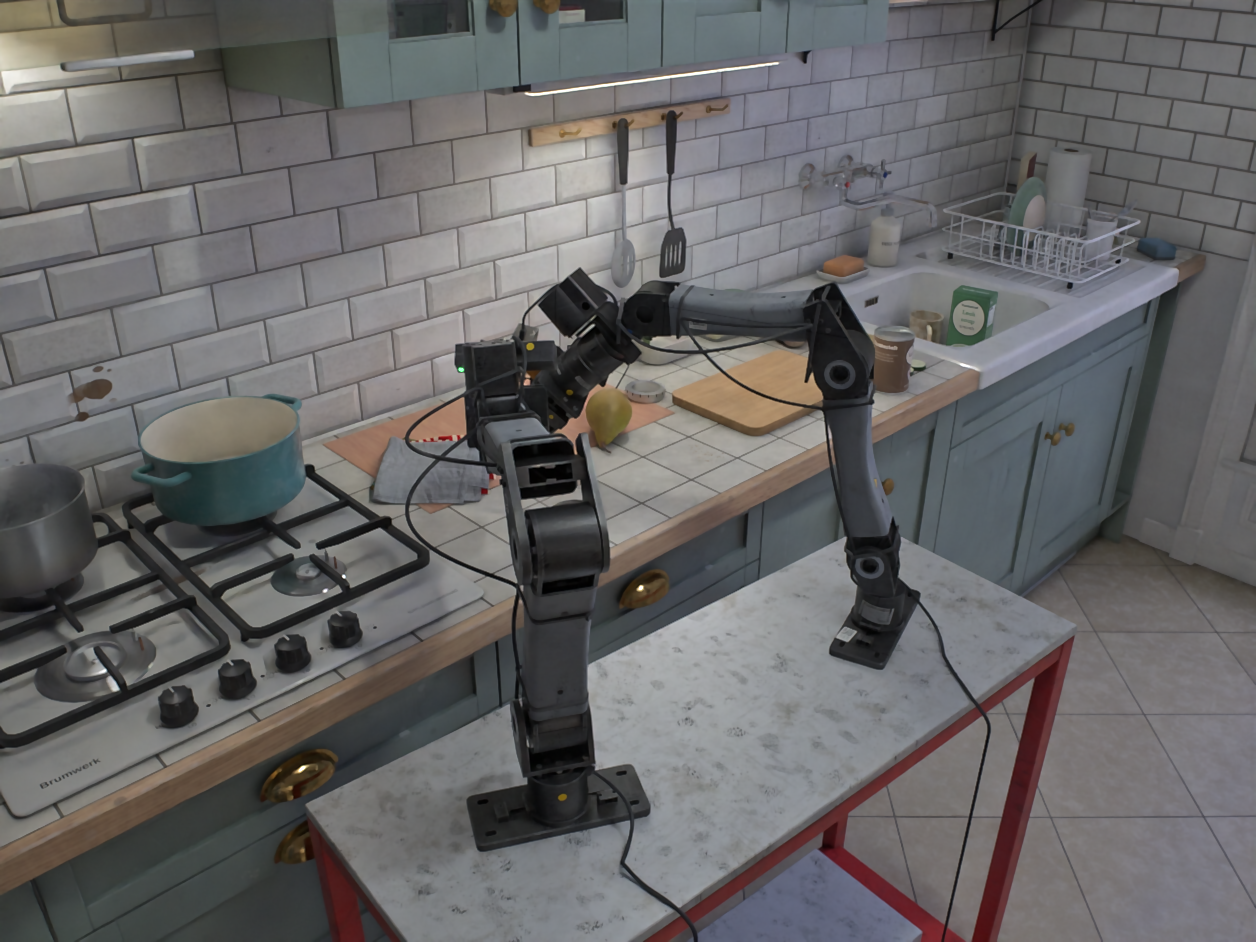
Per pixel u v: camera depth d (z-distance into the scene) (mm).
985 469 2354
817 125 2443
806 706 1304
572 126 1935
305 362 1734
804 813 1147
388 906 1037
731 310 1293
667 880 1067
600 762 1218
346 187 1679
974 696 1318
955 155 2901
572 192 2004
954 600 1503
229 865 1235
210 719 1161
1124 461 3112
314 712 1196
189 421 1565
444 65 1362
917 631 1439
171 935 1218
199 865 1204
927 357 2129
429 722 1389
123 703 1183
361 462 1720
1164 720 2496
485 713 1463
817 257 2614
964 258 2764
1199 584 3009
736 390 1935
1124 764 2367
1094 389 2660
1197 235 2821
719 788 1181
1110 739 2441
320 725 1208
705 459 1732
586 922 1021
